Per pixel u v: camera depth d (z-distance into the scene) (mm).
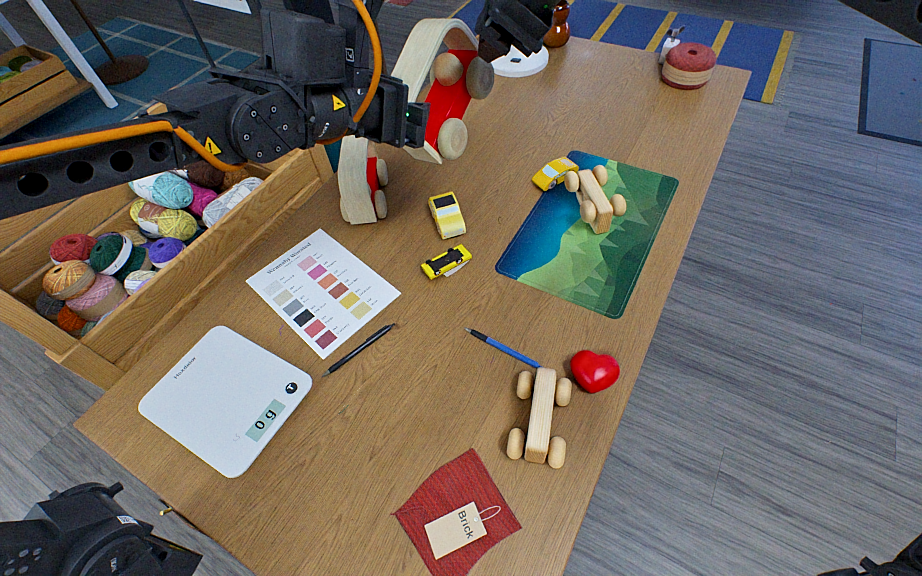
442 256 815
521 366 706
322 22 418
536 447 567
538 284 794
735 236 1801
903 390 1402
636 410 1419
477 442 642
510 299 781
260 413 670
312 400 696
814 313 1578
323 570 563
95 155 317
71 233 1207
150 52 3041
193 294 989
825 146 2075
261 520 601
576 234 856
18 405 1568
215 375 711
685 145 987
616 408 658
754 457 1316
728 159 2066
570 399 670
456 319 764
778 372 1461
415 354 731
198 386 702
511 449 600
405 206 932
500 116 1093
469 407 673
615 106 1087
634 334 726
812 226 1805
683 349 1530
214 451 641
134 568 473
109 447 673
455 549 558
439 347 735
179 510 615
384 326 757
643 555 1193
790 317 1575
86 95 2764
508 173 971
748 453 1324
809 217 1834
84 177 337
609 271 801
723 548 1191
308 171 1149
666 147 988
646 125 1037
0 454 1469
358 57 480
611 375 649
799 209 1862
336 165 1975
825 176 1963
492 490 600
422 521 582
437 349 733
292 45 411
